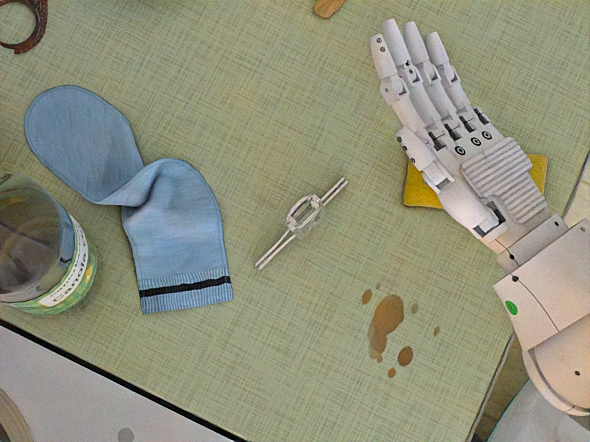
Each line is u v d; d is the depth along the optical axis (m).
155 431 0.807
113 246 0.834
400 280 0.840
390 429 0.816
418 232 0.849
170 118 0.858
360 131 0.863
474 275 0.844
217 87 0.865
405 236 0.847
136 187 0.822
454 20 0.887
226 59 0.870
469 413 0.821
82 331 0.820
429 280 0.841
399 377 0.824
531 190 0.692
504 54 0.883
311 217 0.786
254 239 0.841
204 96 0.863
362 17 0.883
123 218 0.830
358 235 0.846
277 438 0.811
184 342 0.822
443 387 0.824
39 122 0.850
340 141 0.861
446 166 0.670
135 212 0.821
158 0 0.878
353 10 0.884
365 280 0.839
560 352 0.666
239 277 0.834
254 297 0.832
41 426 0.804
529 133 0.870
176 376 0.816
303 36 0.878
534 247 0.665
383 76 0.679
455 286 0.841
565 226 0.678
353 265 0.841
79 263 0.719
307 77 0.871
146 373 0.816
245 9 0.880
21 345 0.816
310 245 0.842
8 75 0.859
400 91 0.686
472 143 0.692
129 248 0.835
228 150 0.855
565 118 0.874
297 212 0.832
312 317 0.831
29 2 0.872
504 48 0.884
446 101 0.708
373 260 0.842
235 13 0.879
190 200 0.838
